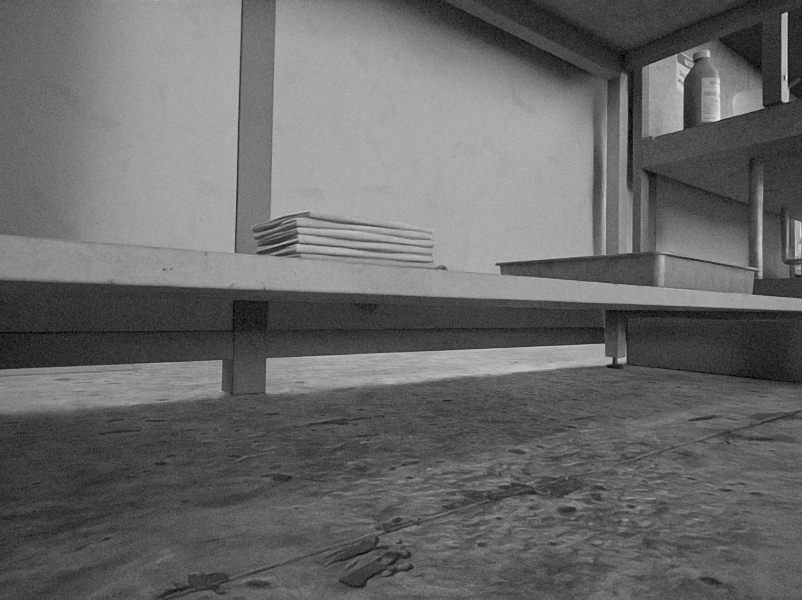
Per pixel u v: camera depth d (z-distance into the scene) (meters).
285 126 0.921
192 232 0.824
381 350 1.036
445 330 1.137
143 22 0.785
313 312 0.950
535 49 1.333
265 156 0.894
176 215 0.810
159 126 0.797
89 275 0.239
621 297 0.505
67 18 0.727
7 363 0.681
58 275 0.232
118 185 0.763
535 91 1.332
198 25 0.833
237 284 0.280
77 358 0.728
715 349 1.295
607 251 1.414
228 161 0.860
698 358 1.327
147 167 0.786
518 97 1.292
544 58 1.355
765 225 2.244
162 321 0.797
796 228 10.293
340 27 0.989
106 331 0.751
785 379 1.174
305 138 0.944
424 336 1.102
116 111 0.762
